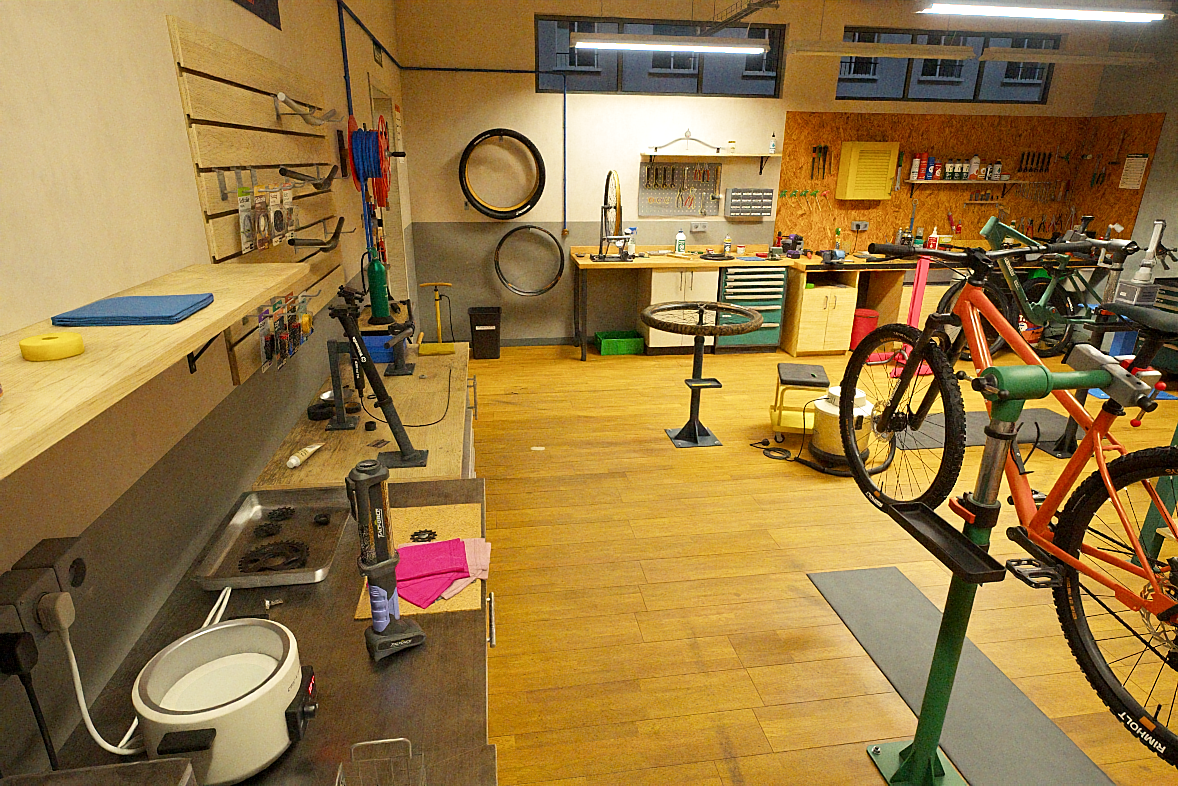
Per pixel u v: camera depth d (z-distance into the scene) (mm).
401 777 904
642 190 5999
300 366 2221
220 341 1568
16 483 880
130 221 1192
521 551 3041
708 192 6092
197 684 946
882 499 2551
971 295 2037
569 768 1963
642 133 5848
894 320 6100
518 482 3685
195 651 967
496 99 5585
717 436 4320
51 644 935
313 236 2391
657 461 3956
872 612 2645
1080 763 1989
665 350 6067
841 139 6119
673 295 5828
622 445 4171
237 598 1266
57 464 964
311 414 2142
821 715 2158
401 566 1319
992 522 1598
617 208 5361
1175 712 2183
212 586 1277
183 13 1445
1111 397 1530
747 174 6104
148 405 1227
